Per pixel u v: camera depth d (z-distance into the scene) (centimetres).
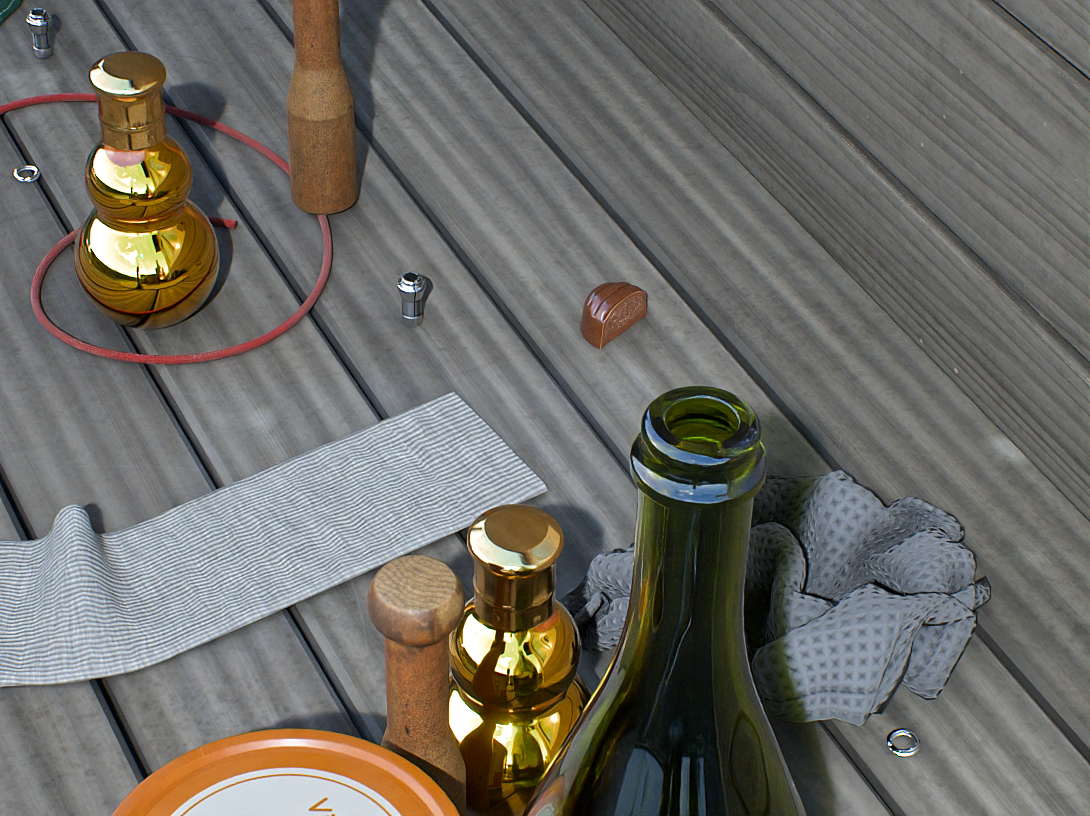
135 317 103.4
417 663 74.6
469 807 82.7
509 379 103.3
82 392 102.1
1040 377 107.7
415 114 118.8
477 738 81.4
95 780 85.8
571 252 110.4
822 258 110.4
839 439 100.8
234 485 97.2
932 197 111.8
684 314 107.1
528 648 79.4
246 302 107.1
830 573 91.8
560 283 108.6
